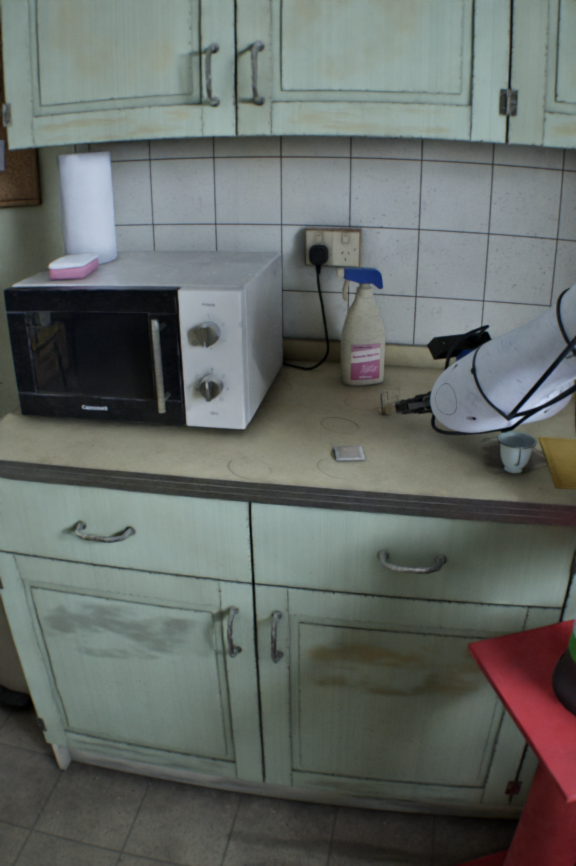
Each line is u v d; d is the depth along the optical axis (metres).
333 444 1.258
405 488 1.115
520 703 0.872
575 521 1.072
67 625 1.359
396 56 1.077
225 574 1.232
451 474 1.157
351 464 1.189
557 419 1.363
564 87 1.053
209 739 1.440
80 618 1.344
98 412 1.309
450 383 0.942
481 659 0.952
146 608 1.301
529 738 0.817
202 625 1.296
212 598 1.261
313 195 1.504
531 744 0.812
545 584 1.140
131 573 1.267
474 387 0.901
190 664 1.347
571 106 1.068
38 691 1.468
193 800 1.562
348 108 1.127
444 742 1.339
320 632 1.258
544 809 0.958
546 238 1.462
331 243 1.515
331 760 1.410
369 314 1.455
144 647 1.348
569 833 0.952
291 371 1.596
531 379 0.836
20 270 1.690
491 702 1.274
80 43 1.134
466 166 1.425
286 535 1.176
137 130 1.193
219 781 1.583
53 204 1.603
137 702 1.425
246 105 1.148
